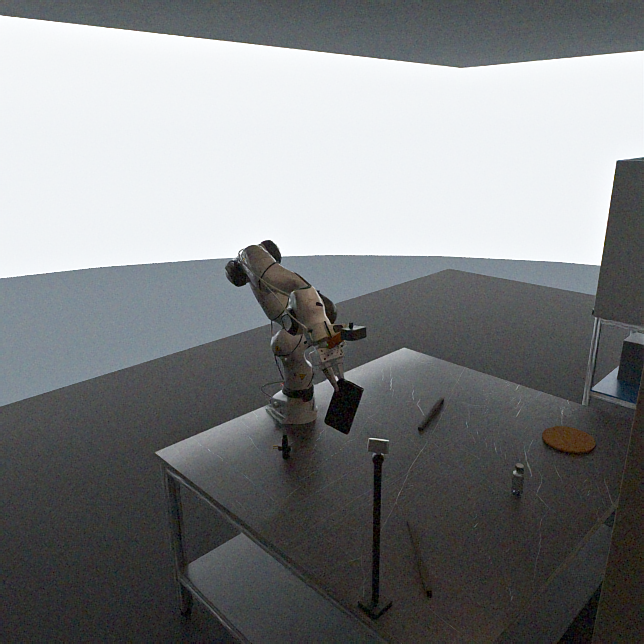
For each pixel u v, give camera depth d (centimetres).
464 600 137.1
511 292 656.8
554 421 219.8
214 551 224.6
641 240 316.5
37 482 311.3
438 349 490.7
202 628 218.6
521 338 513.6
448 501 173.6
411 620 131.8
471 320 563.3
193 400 403.7
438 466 191.6
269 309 211.9
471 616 132.6
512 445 203.6
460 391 245.8
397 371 266.9
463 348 492.2
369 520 165.6
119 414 385.1
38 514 285.2
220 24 385.2
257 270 189.4
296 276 191.1
